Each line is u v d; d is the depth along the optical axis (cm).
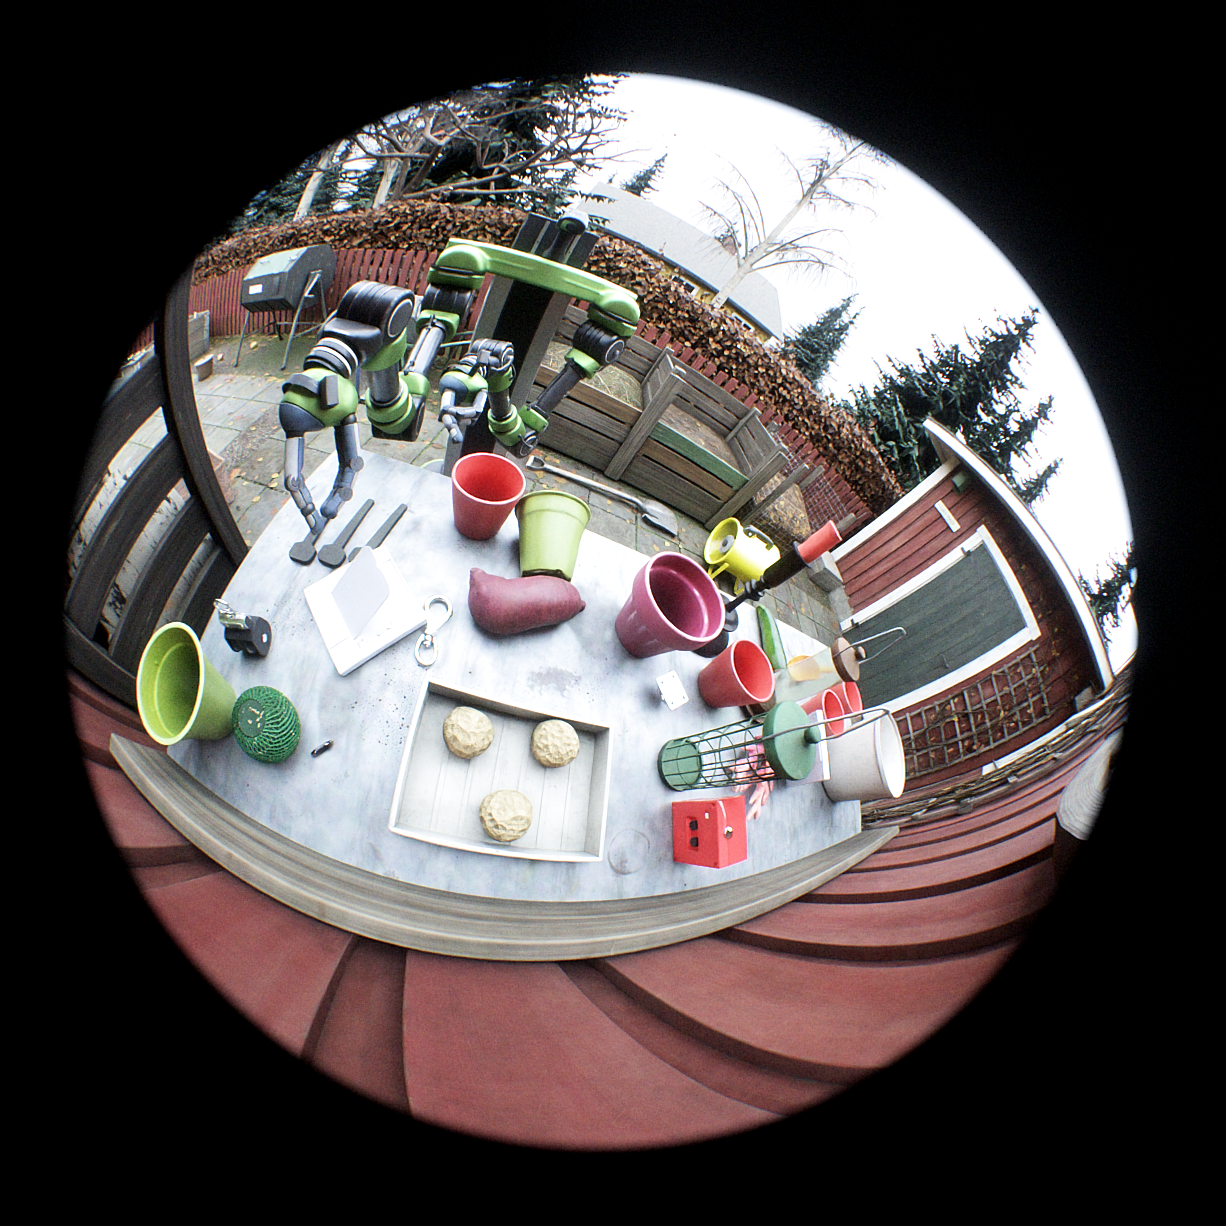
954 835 25.4
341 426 23.8
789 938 17.3
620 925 21.7
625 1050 5.7
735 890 31.4
